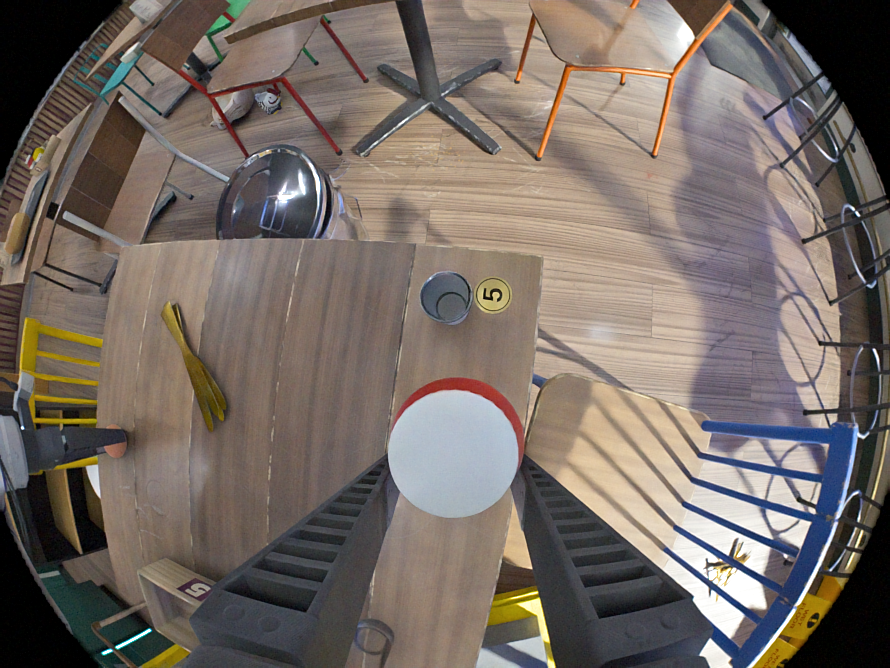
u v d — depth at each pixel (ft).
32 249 1.954
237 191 2.785
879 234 2.174
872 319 2.718
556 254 3.664
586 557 0.269
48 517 2.878
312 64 4.456
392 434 0.356
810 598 2.049
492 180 3.839
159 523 1.317
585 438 2.055
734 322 3.312
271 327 1.318
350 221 3.281
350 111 4.210
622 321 3.504
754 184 3.396
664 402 2.012
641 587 0.212
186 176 4.540
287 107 4.388
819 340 3.064
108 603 3.511
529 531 0.400
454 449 0.346
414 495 0.339
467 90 4.023
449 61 4.121
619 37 2.309
